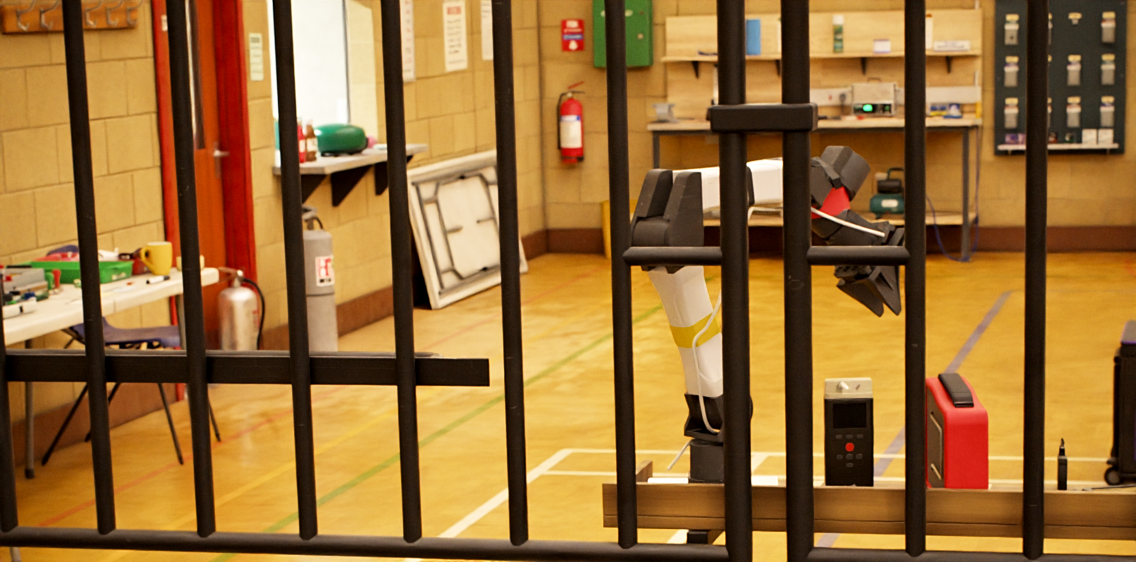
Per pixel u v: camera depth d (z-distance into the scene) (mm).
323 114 13955
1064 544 7674
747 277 3356
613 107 3345
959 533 3396
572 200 16637
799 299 3332
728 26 3281
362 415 10424
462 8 14834
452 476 9043
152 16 10604
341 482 8990
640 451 9422
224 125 11552
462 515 8358
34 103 9580
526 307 13866
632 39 16170
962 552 3360
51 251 9443
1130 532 3340
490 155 15294
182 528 8279
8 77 9373
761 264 15683
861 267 3648
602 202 16234
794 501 3388
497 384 11151
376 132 13432
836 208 3633
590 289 14621
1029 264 3255
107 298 8259
